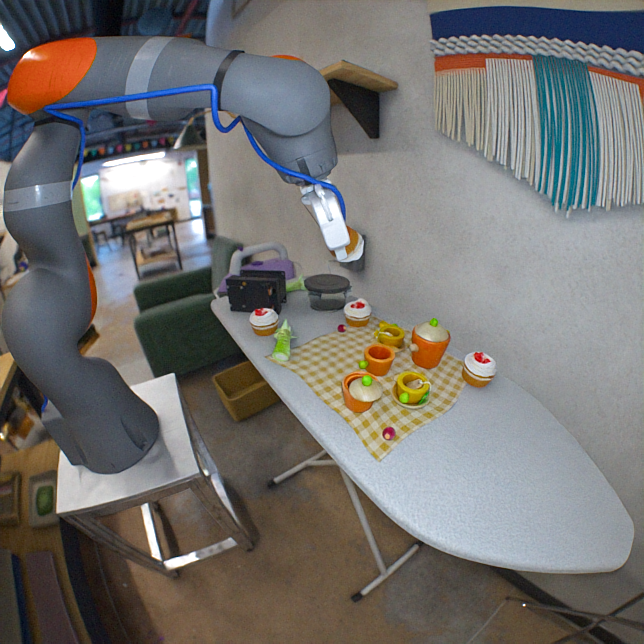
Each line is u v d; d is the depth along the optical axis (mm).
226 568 745
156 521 876
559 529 175
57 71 114
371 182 716
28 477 697
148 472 463
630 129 116
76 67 130
